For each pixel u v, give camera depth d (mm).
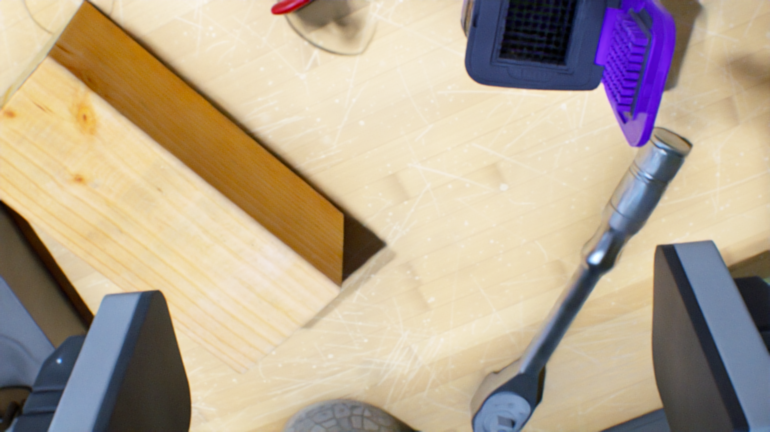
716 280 118
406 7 588
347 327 706
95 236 562
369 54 603
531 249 673
